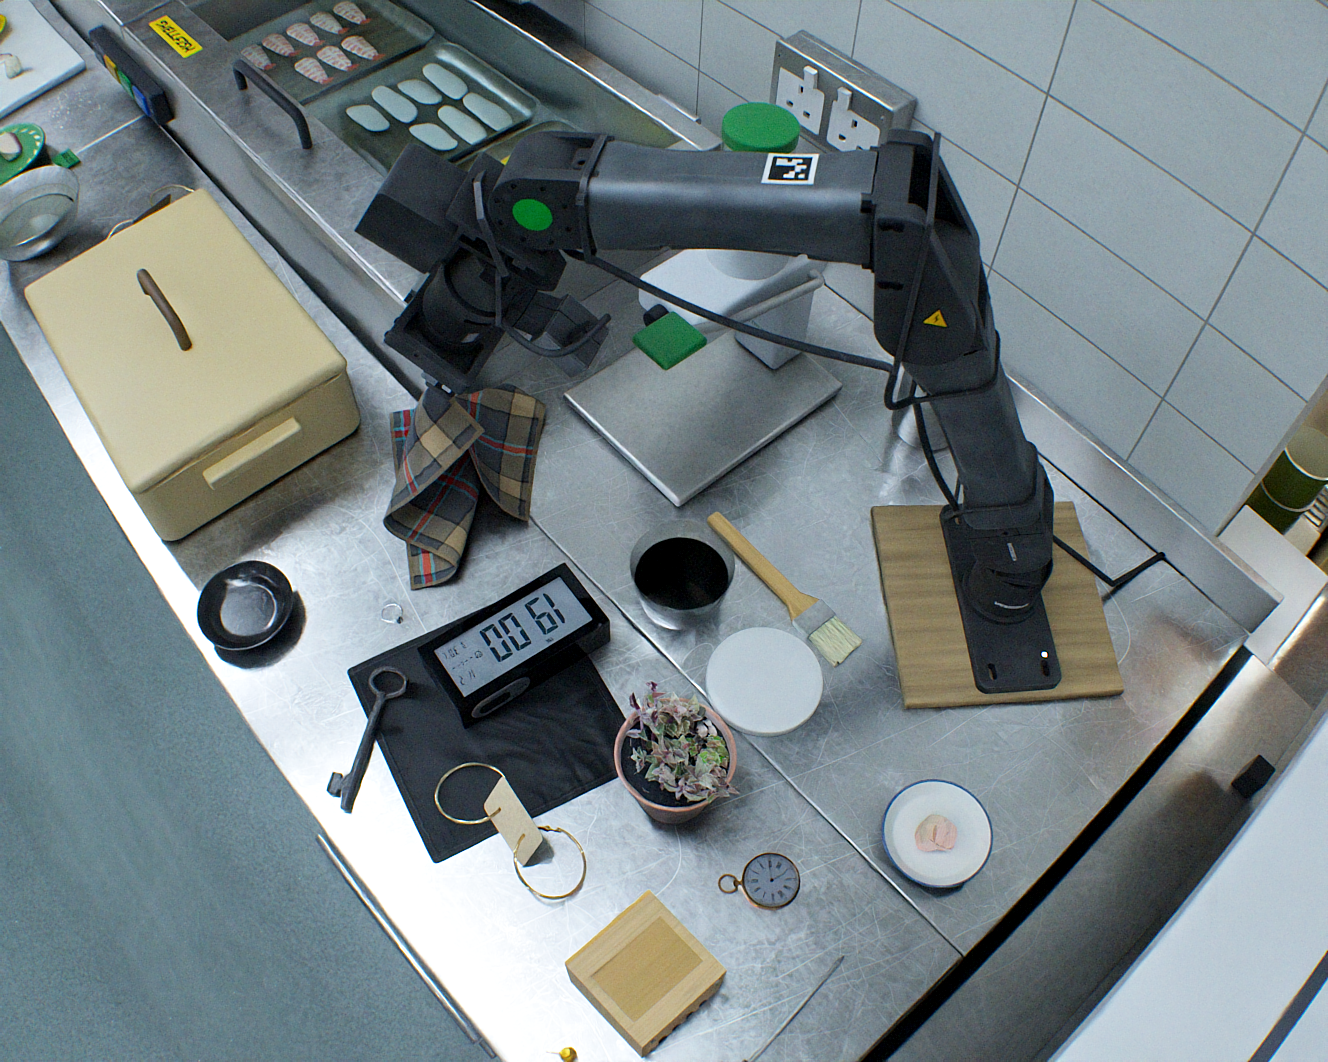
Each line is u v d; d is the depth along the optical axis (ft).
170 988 5.063
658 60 3.872
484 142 3.961
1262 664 3.227
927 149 2.061
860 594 3.195
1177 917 2.140
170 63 3.795
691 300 3.021
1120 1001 2.035
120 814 5.540
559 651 2.932
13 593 6.232
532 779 2.870
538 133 2.224
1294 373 2.566
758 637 3.076
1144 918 2.806
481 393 3.446
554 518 3.304
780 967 2.629
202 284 3.352
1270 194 2.326
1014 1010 2.678
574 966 2.374
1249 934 2.102
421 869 2.733
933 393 2.387
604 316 2.434
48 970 5.043
